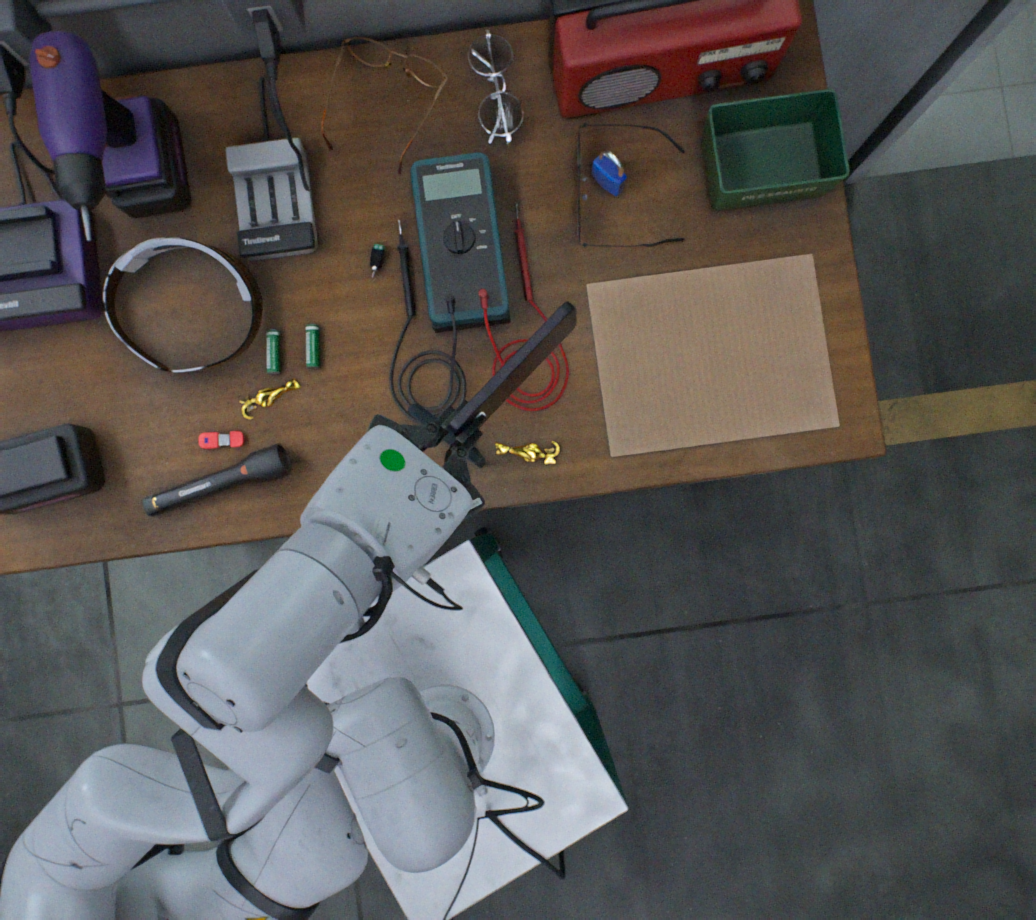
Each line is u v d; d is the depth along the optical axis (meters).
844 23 1.197
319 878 0.812
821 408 1.017
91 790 0.677
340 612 0.609
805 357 1.021
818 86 1.043
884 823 1.751
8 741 1.774
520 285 1.031
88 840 0.673
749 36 0.926
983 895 1.741
